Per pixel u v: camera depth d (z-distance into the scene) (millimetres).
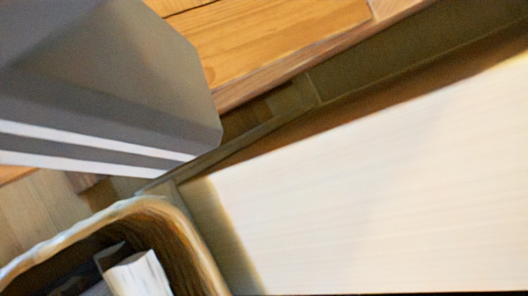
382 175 631
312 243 773
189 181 954
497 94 497
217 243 961
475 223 568
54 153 67
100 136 67
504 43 637
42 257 684
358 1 425
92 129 64
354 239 708
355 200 678
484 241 569
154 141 76
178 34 91
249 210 851
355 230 700
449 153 557
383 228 664
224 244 946
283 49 368
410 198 616
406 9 435
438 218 599
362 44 1099
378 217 662
